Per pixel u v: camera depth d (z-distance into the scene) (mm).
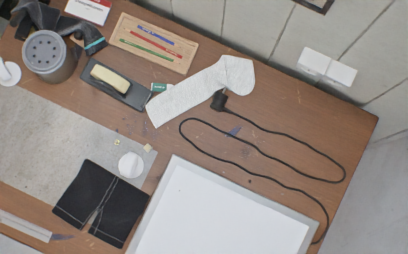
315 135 2135
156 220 2090
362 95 2090
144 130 2135
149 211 2093
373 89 1970
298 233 2088
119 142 2126
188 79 2142
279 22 1770
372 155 2981
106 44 2150
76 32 2090
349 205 2963
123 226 2096
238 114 2117
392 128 2323
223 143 2132
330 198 2118
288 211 2094
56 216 2112
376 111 2200
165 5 2125
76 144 2130
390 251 2947
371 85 1940
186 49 2151
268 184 2122
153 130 2135
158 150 2130
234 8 1831
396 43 1527
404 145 2985
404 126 2220
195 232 2087
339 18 1541
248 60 2138
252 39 2048
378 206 2963
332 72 1865
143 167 2120
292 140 2133
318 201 2112
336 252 2946
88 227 2110
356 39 1655
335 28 1618
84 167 2097
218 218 2091
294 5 1624
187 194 2097
